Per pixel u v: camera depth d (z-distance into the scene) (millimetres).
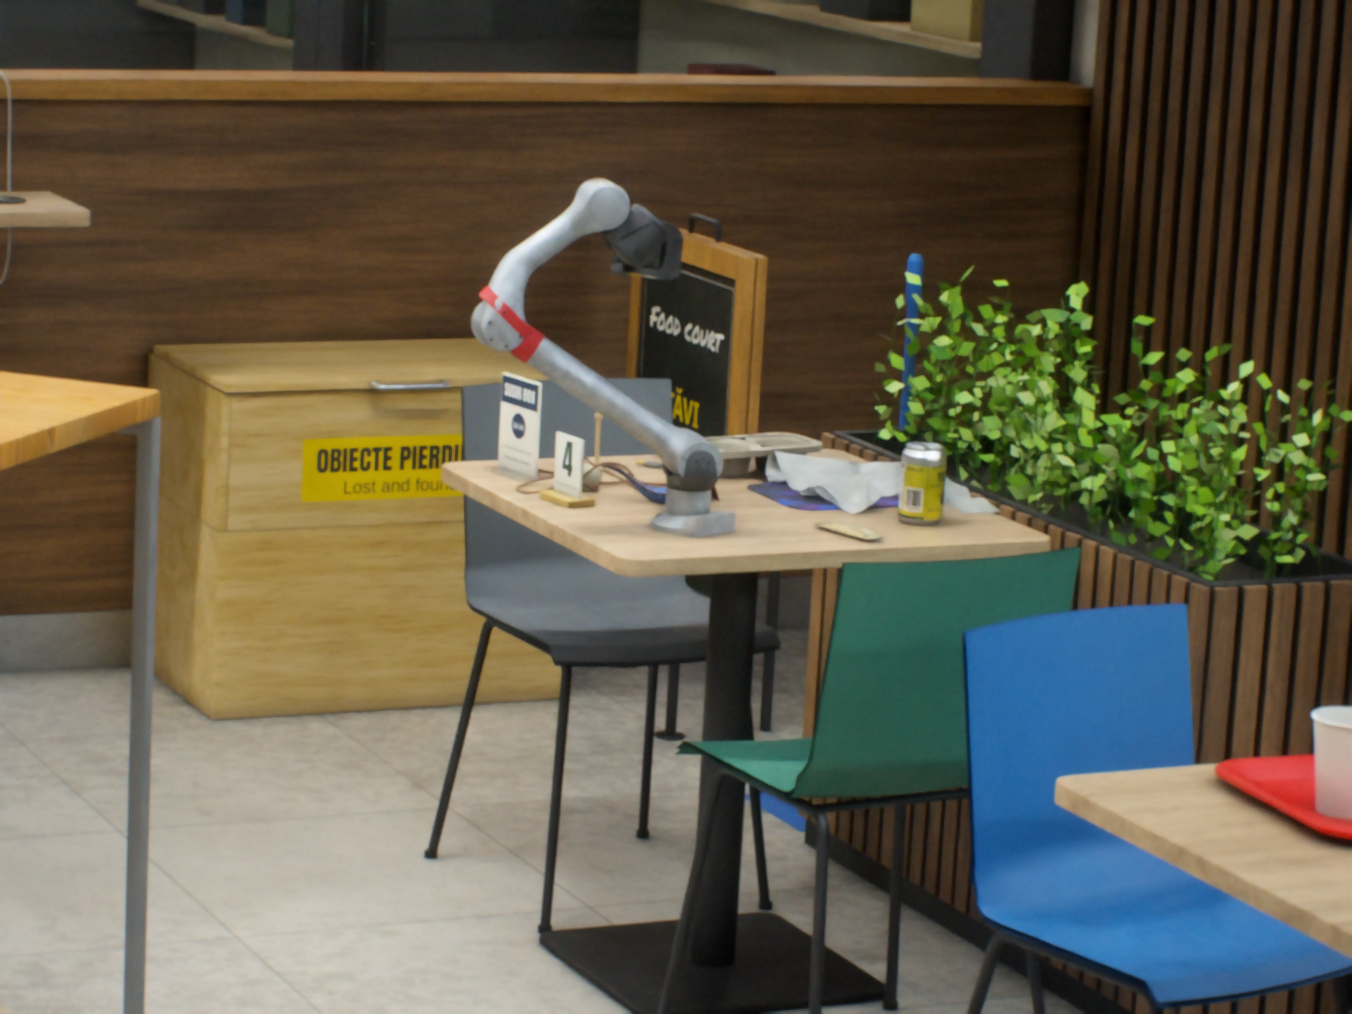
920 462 5896
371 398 7491
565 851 6771
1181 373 6147
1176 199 8249
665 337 7819
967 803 6353
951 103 8388
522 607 6543
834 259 8365
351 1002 5937
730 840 6108
